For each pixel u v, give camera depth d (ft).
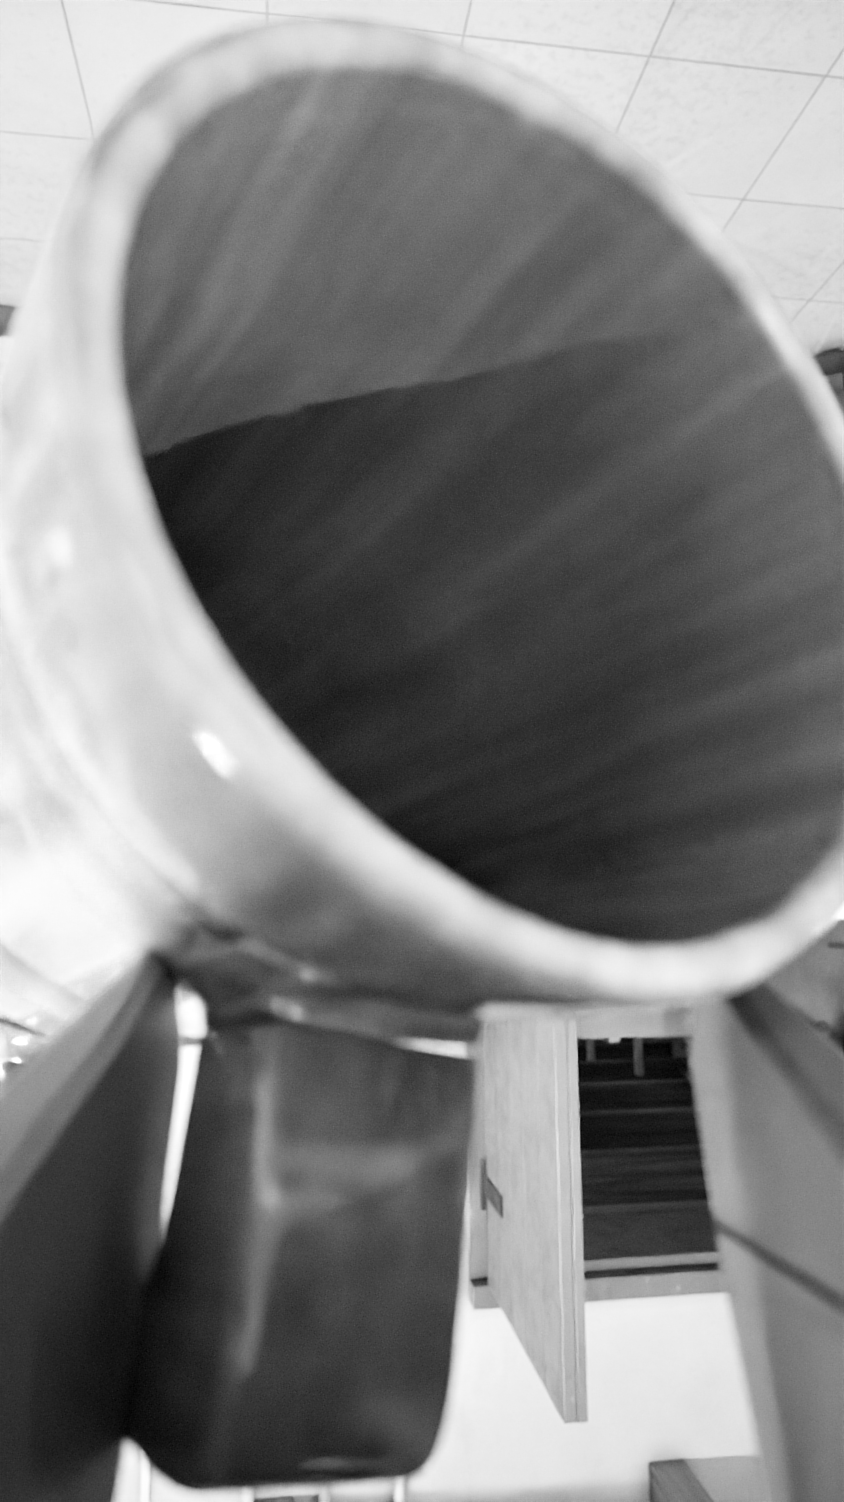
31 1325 0.202
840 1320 0.204
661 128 4.844
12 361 0.213
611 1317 7.162
